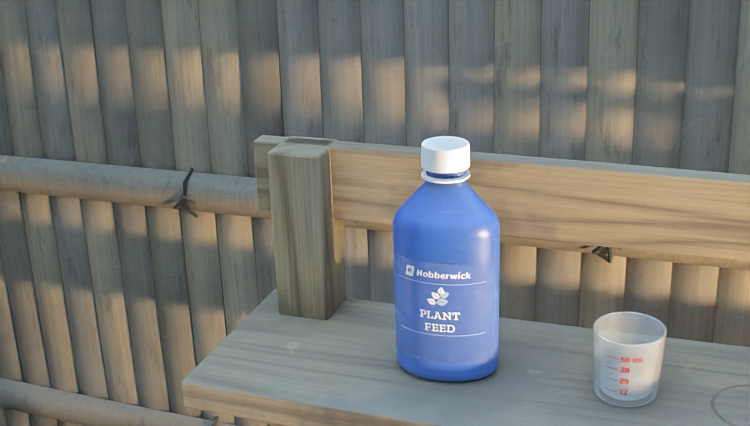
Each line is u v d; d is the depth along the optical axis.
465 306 0.712
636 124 0.954
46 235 1.215
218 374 0.753
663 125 0.941
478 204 0.702
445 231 0.695
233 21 1.047
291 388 0.734
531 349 0.780
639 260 0.992
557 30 0.942
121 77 1.107
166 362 1.224
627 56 0.933
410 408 0.706
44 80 1.138
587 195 0.752
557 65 0.953
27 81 1.151
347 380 0.743
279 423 0.728
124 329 1.227
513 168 0.763
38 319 1.270
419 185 0.792
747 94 0.908
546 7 0.943
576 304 1.034
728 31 0.897
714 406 0.697
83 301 1.229
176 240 1.158
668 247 0.746
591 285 1.016
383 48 1.001
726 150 0.935
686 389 0.719
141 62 1.091
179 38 1.067
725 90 0.915
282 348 0.789
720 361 0.754
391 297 1.090
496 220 0.708
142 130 1.122
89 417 1.267
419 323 0.724
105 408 1.260
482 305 0.715
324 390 0.730
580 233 0.764
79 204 1.189
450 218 0.695
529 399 0.714
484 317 0.719
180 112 1.097
